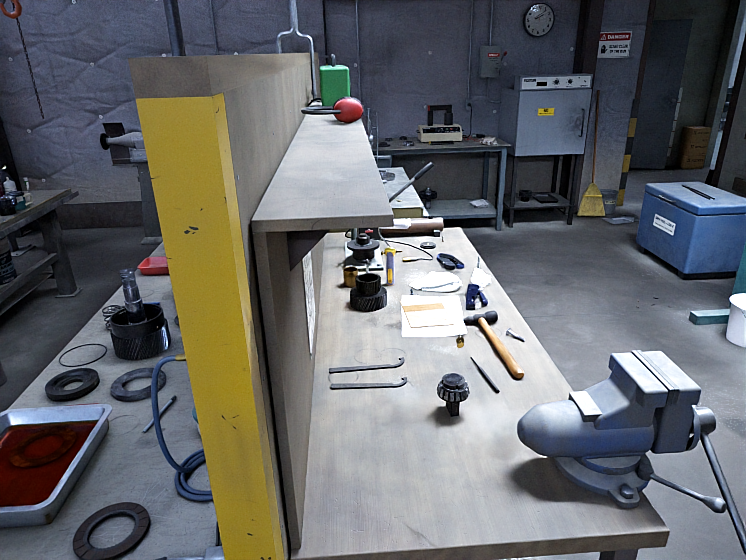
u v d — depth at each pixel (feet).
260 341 2.596
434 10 17.418
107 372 5.353
